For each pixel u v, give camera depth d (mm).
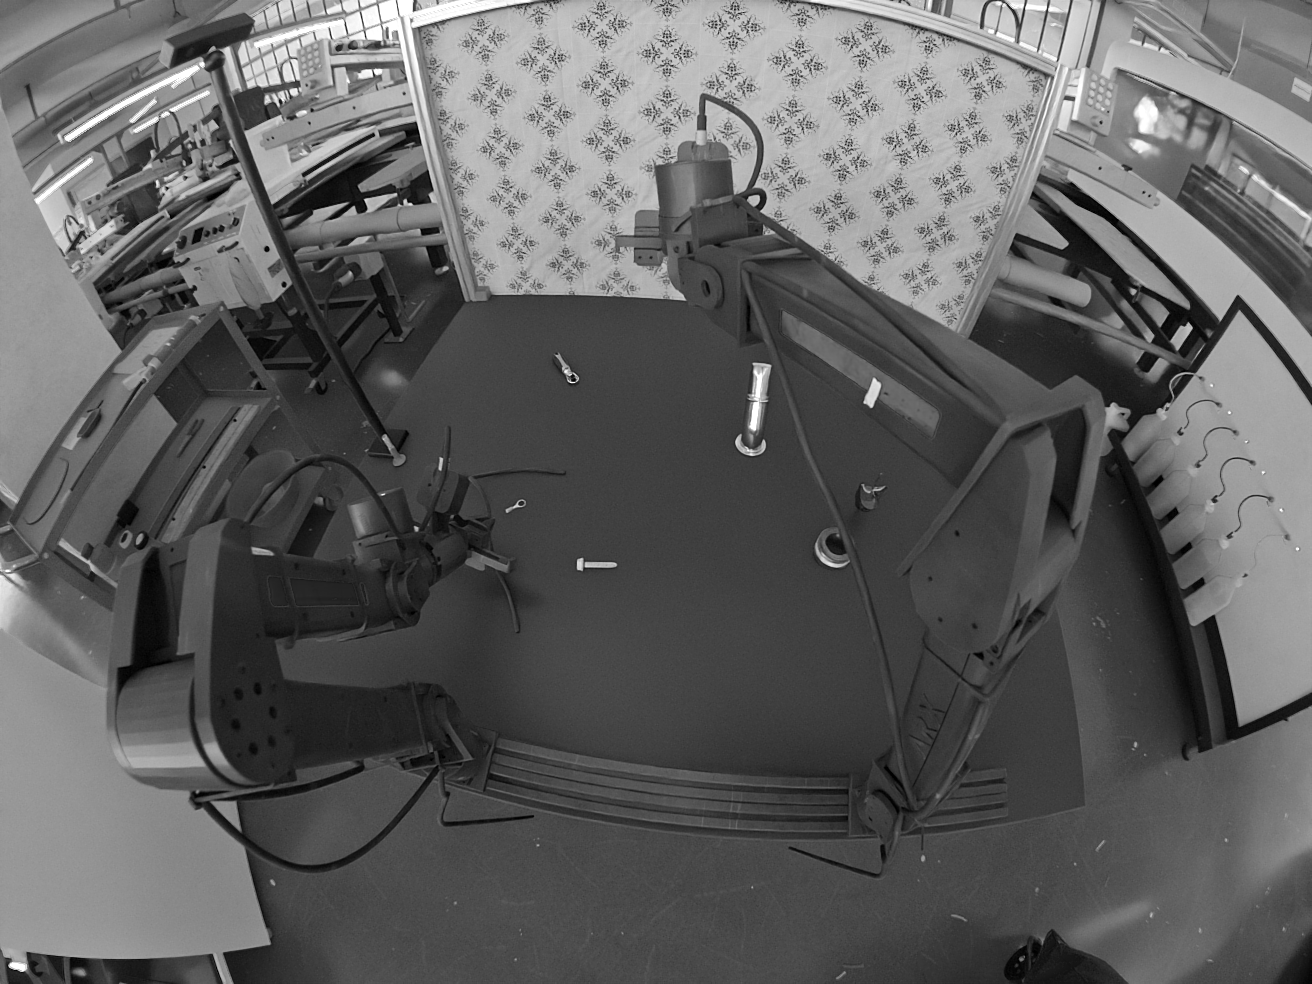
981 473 154
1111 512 1519
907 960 741
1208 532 1020
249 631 156
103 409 697
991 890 815
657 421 778
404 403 817
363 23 4515
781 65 574
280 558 213
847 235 810
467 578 613
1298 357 558
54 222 3400
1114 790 899
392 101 1022
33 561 405
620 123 694
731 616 584
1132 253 1276
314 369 1821
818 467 267
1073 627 1246
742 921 854
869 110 606
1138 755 943
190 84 4291
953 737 241
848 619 577
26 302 450
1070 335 2315
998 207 678
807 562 627
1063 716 471
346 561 300
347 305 2187
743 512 674
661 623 579
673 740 496
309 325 2324
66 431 648
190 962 408
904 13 439
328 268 2786
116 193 1245
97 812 392
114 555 656
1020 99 500
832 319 229
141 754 101
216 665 128
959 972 688
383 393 1913
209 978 402
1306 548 547
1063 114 784
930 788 282
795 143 684
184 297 2740
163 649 146
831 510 269
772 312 274
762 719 508
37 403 567
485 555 533
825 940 807
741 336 309
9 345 423
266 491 247
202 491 934
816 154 693
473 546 536
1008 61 454
